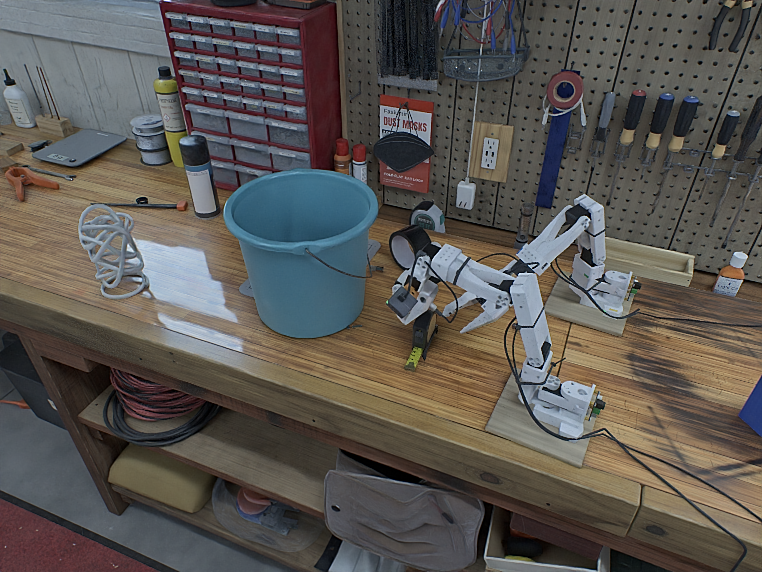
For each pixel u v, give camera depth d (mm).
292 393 1053
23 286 1273
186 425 1515
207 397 1212
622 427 978
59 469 1988
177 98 1597
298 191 1198
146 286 1269
